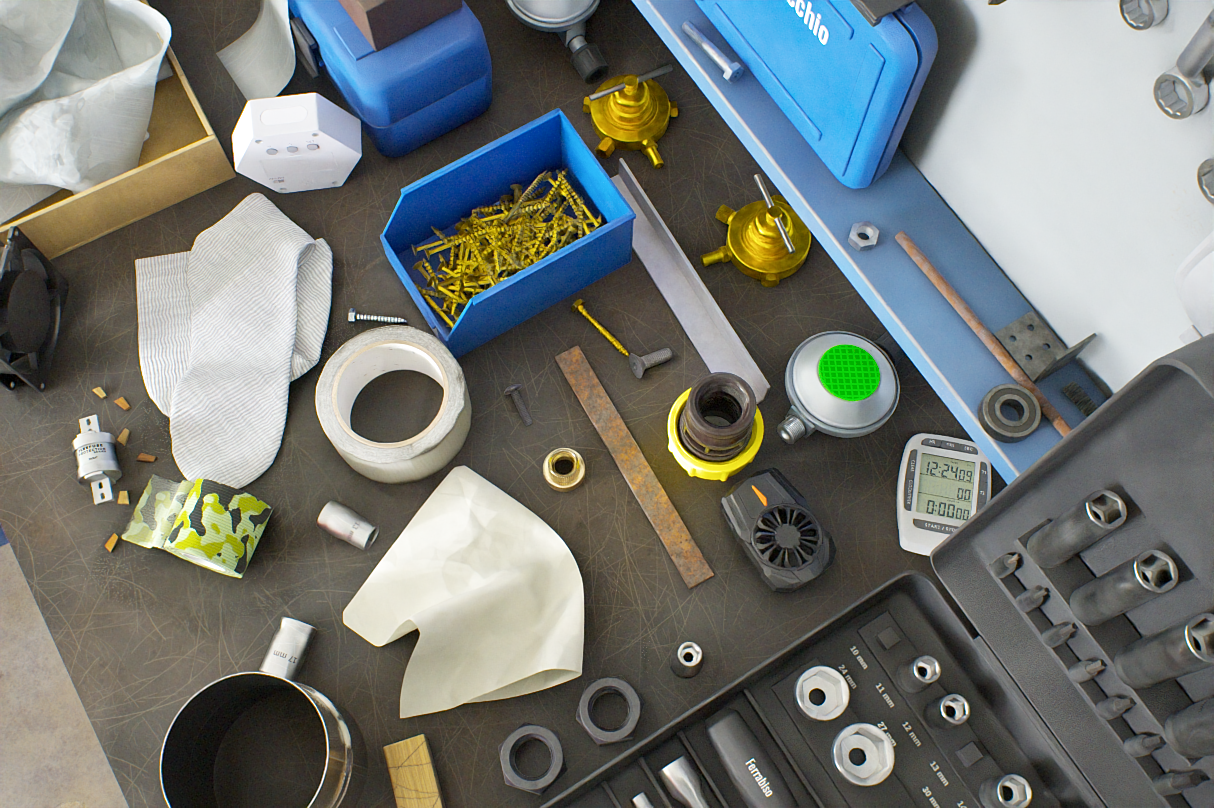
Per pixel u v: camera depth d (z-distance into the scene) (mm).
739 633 807
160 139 943
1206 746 605
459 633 765
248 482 842
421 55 860
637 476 843
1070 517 622
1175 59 538
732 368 874
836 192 771
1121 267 647
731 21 785
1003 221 724
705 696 792
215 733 762
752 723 780
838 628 799
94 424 842
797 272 907
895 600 809
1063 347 732
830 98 722
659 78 970
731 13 780
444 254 908
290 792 769
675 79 970
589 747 780
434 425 809
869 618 806
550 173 915
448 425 809
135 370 875
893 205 768
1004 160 691
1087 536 616
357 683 794
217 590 816
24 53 972
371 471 823
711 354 878
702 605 814
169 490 841
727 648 803
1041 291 726
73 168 878
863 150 719
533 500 840
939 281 740
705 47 803
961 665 789
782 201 915
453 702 785
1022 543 676
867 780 729
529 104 961
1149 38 545
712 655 802
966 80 684
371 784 771
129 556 825
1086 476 633
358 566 823
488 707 789
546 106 960
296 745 779
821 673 758
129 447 854
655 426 861
